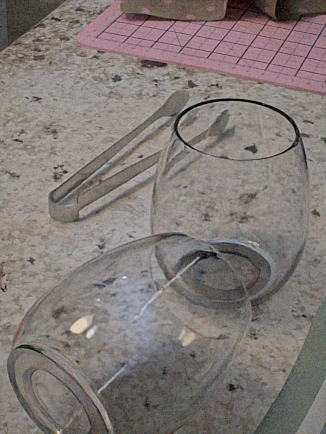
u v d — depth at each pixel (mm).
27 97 726
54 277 550
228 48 798
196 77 759
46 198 615
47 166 646
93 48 797
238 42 809
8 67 768
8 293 537
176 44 802
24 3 3163
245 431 456
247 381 484
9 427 454
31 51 793
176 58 780
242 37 818
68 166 647
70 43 807
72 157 656
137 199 616
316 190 630
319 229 594
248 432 455
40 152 661
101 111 710
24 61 777
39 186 626
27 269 555
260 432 445
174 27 831
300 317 526
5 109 710
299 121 705
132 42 803
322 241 584
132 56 787
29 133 682
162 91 738
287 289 545
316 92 741
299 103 728
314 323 501
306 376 477
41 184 628
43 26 836
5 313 523
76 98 726
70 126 691
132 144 672
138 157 658
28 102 720
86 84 745
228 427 458
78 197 588
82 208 597
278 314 527
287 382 476
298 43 812
